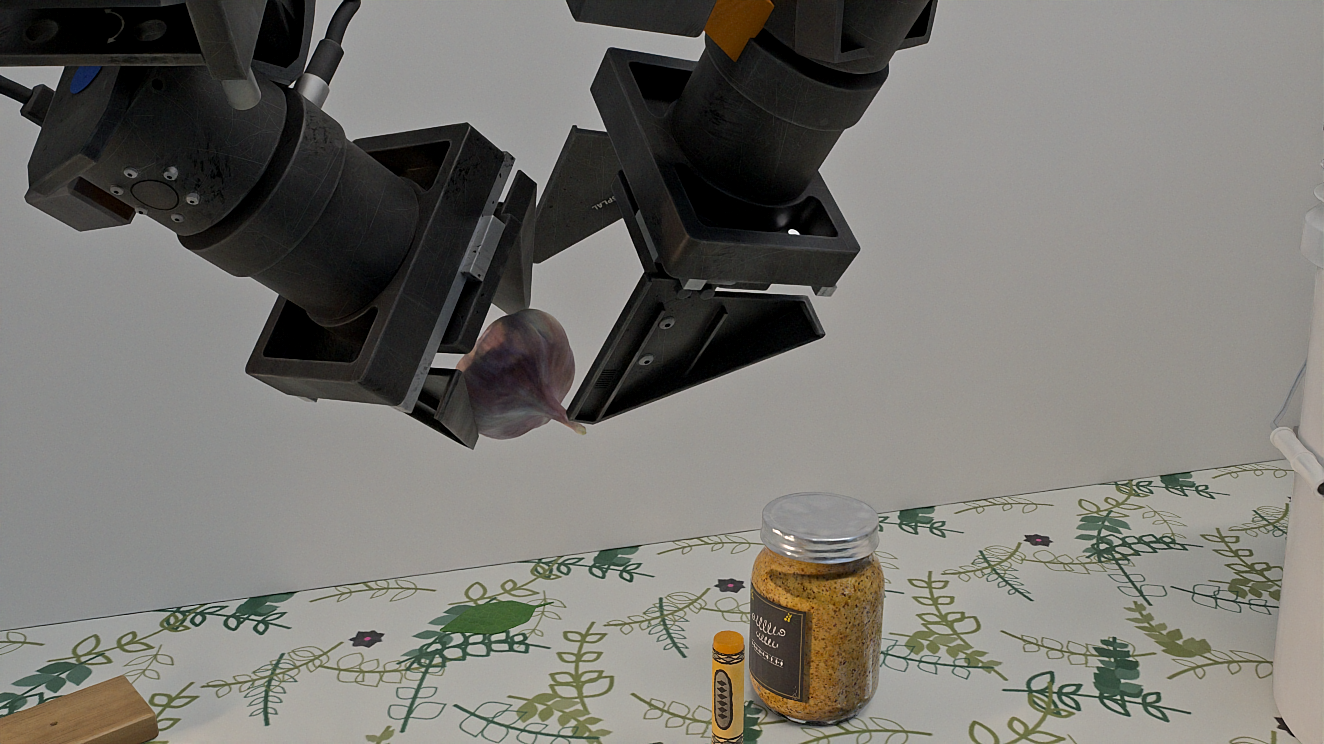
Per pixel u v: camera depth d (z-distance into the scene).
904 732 0.702
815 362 0.947
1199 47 0.963
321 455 0.852
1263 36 0.978
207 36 0.290
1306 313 1.079
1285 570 0.708
